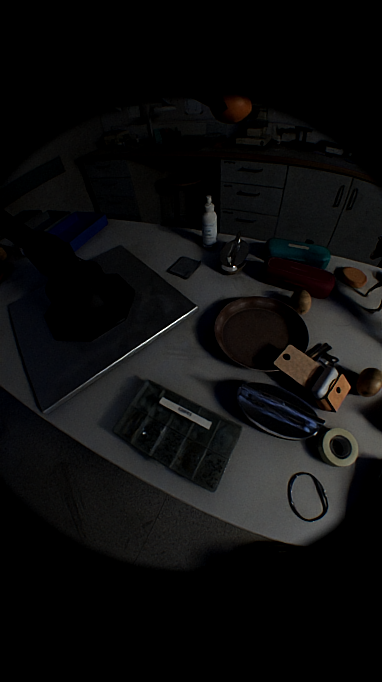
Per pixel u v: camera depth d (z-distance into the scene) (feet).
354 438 0.934
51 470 3.527
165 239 2.177
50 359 1.361
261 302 1.498
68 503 3.197
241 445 1.033
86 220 2.606
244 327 1.428
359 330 1.356
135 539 2.868
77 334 1.428
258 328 1.415
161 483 0.960
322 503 0.840
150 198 6.644
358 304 1.487
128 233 2.323
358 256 4.702
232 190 4.816
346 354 1.265
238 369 1.273
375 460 0.906
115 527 2.979
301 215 4.605
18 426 4.038
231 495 0.908
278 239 1.784
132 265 1.876
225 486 0.933
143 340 1.390
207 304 1.600
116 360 1.318
